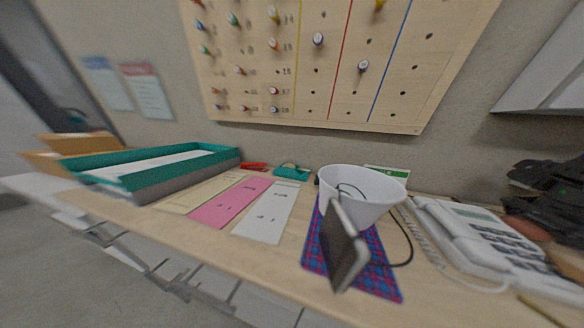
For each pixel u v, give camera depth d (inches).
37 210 39.64
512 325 5.65
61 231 33.56
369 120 13.76
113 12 17.42
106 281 24.46
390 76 11.63
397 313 5.78
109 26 18.58
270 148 20.67
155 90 21.52
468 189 15.28
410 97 11.93
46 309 20.64
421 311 5.90
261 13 12.12
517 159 12.75
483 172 14.06
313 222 10.61
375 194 12.11
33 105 39.76
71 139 20.75
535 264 7.50
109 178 11.74
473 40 9.42
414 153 15.10
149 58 19.19
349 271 4.83
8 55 35.46
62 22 20.61
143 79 21.14
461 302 6.30
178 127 24.47
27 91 38.39
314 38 10.94
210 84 17.06
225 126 21.16
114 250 27.88
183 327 19.79
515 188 13.92
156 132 27.12
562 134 11.13
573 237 8.28
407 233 10.23
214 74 16.25
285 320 11.03
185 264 11.90
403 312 5.83
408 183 16.98
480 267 7.08
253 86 15.57
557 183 8.84
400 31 10.20
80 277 24.78
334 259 6.23
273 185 16.01
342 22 10.89
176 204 11.54
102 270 26.07
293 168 18.22
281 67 13.77
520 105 9.75
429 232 10.06
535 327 5.64
